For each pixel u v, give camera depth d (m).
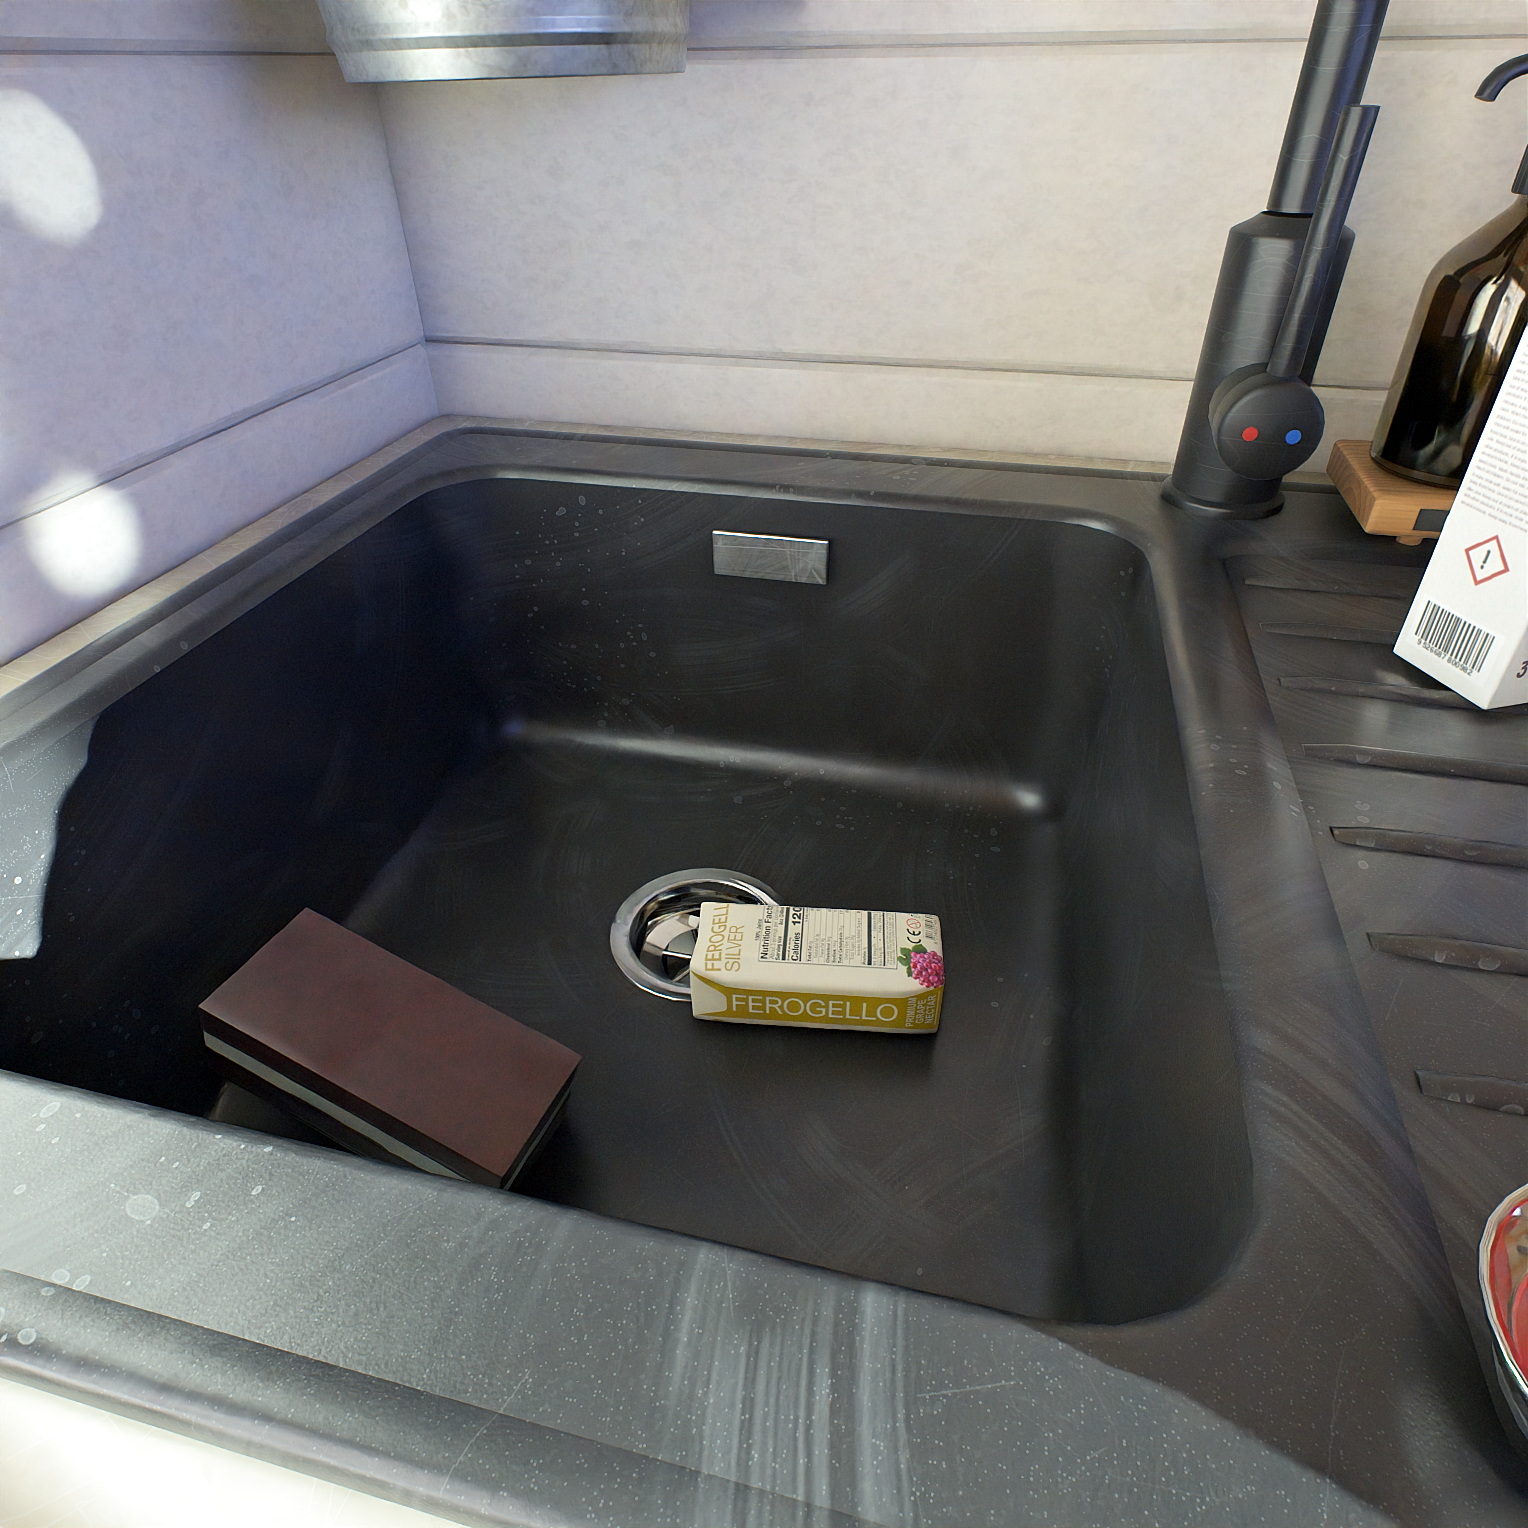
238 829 0.397
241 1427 0.151
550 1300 0.167
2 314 0.349
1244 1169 0.196
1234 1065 0.212
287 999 0.343
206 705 0.376
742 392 0.568
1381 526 0.407
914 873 0.495
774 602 0.517
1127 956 0.328
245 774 0.399
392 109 0.529
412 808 0.511
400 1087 0.331
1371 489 0.410
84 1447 0.155
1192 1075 0.238
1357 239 0.459
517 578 0.546
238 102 0.438
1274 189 0.392
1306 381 0.417
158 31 0.394
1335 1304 0.165
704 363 0.565
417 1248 0.174
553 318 0.572
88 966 0.336
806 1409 0.153
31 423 0.364
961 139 0.474
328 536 0.441
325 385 0.523
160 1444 0.155
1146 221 0.475
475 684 0.562
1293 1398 0.153
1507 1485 0.145
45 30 0.351
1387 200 0.448
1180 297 0.490
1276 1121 0.194
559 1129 0.378
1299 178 0.382
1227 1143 0.208
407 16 0.340
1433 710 0.322
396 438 0.582
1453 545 0.317
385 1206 0.181
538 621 0.559
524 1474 0.145
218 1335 0.162
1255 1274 0.170
